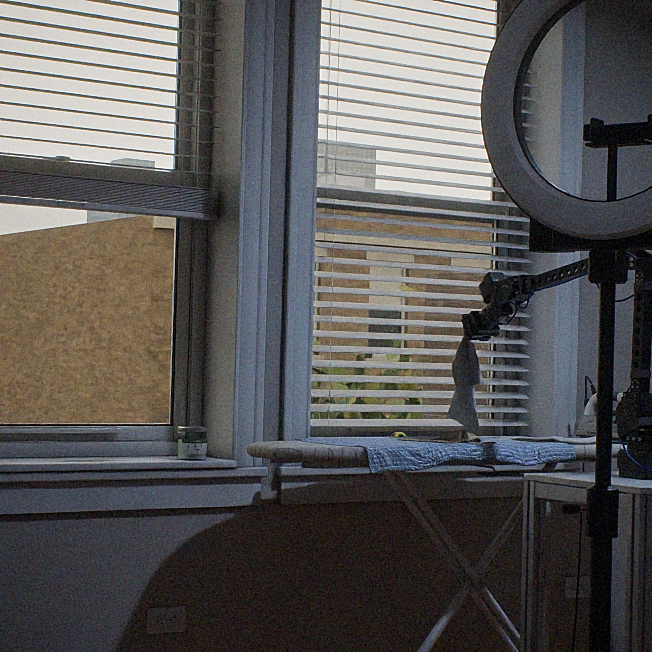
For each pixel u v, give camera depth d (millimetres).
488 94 1882
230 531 4172
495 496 4666
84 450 4107
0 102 3932
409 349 4657
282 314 4265
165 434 4255
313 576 4319
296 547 4289
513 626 4304
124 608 3997
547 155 4863
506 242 4932
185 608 4089
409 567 4504
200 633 4120
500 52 1873
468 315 4199
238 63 4208
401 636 4487
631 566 3417
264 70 4218
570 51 4840
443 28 4722
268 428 4239
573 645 4730
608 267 1787
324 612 4340
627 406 3689
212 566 4141
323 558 4338
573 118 4844
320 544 4333
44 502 3860
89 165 4130
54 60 4030
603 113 4935
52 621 3886
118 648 3987
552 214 1824
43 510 3858
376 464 3881
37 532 3864
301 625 4297
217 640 4149
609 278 1786
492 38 4801
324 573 4340
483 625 4657
